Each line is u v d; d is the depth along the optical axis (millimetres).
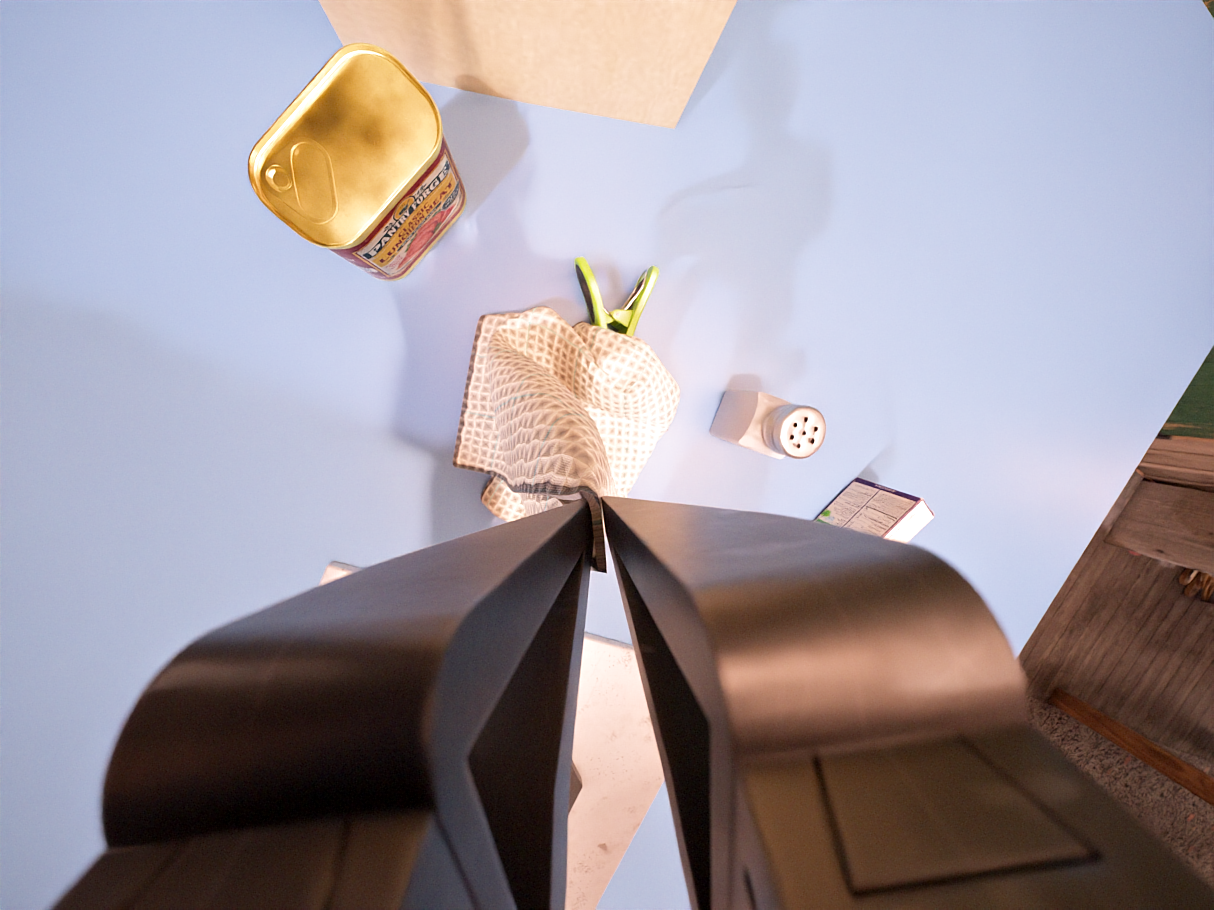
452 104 263
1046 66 349
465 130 268
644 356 286
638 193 300
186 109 236
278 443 284
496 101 268
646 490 354
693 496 366
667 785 52
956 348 394
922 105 333
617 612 375
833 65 310
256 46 237
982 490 443
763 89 303
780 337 350
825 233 339
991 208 368
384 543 315
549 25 214
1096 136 376
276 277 263
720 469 366
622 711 389
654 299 319
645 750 406
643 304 273
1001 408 423
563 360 287
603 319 273
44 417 253
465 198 271
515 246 290
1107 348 437
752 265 331
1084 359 434
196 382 266
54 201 232
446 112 263
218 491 282
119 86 228
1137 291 429
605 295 311
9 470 254
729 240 322
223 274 256
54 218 234
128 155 235
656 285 317
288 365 275
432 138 200
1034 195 375
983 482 441
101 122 229
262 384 274
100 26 221
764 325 345
